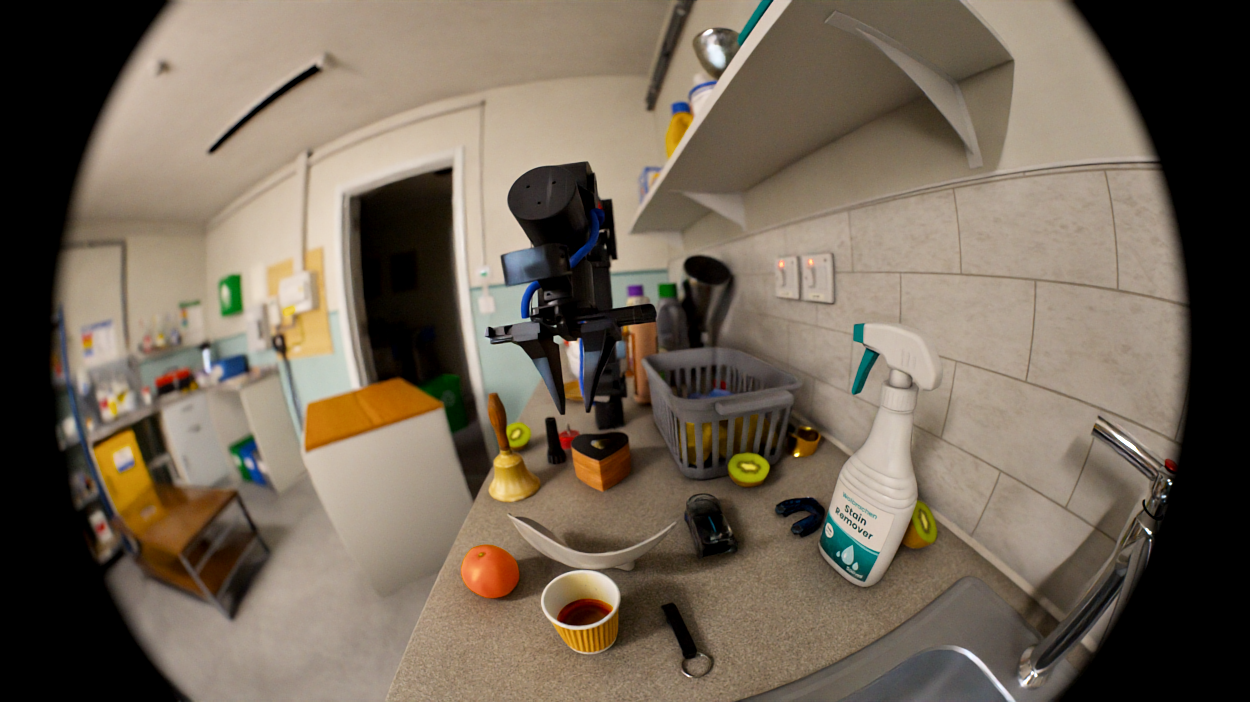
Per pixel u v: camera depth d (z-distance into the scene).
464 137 1.508
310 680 0.323
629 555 0.215
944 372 0.260
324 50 0.609
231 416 1.422
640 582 0.275
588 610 0.225
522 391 1.806
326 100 0.955
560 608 0.218
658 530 0.354
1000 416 0.174
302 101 0.844
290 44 0.442
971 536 0.179
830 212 0.446
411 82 1.151
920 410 0.299
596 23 1.015
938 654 0.090
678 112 0.768
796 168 0.521
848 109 0.287
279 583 0.690
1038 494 0.104
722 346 1.047
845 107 0.284
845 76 0.218
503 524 0.372
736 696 0.133
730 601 0.234
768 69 0.241
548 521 0.381
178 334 1.025
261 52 0.357
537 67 1.327
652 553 0.316
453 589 0.253
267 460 1.346
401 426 1.065
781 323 0.665
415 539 1.065
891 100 0.233
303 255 1.478
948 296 0.247
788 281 0.599
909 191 0.273
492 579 0.238
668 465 0.503
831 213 0.444
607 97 1.531
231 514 0.946
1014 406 0.156
